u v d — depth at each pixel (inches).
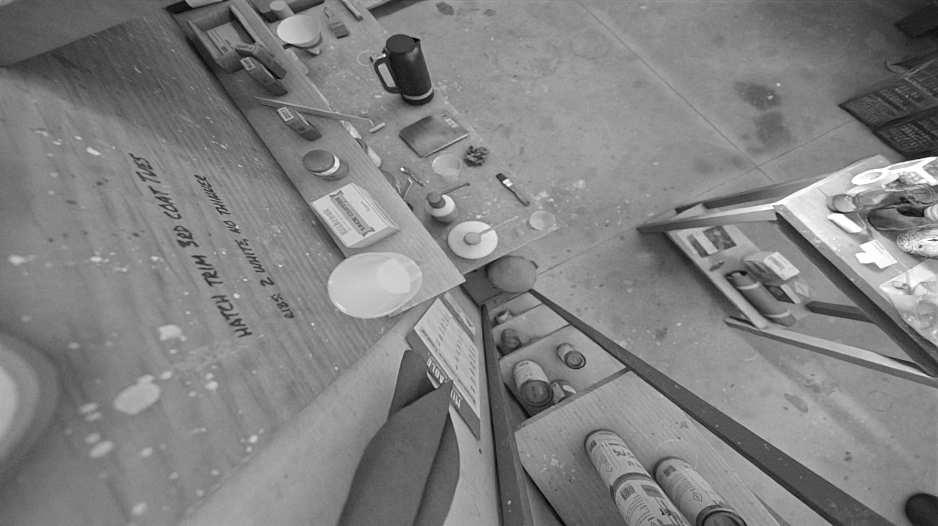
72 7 7.06
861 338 65.09
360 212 16.14
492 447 19.09
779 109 76.47
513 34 82.14
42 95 8.01
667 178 73.12
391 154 37.60
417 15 83.89
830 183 36.06
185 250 8.48
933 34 80.33
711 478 19.93
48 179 6.65
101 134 8.79
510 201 36.14
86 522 4.02
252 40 20.93
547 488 19.94
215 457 5.73
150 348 6.07
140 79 12.56
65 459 4.23
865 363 42.34
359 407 11.19
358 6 42.27
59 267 5.71
